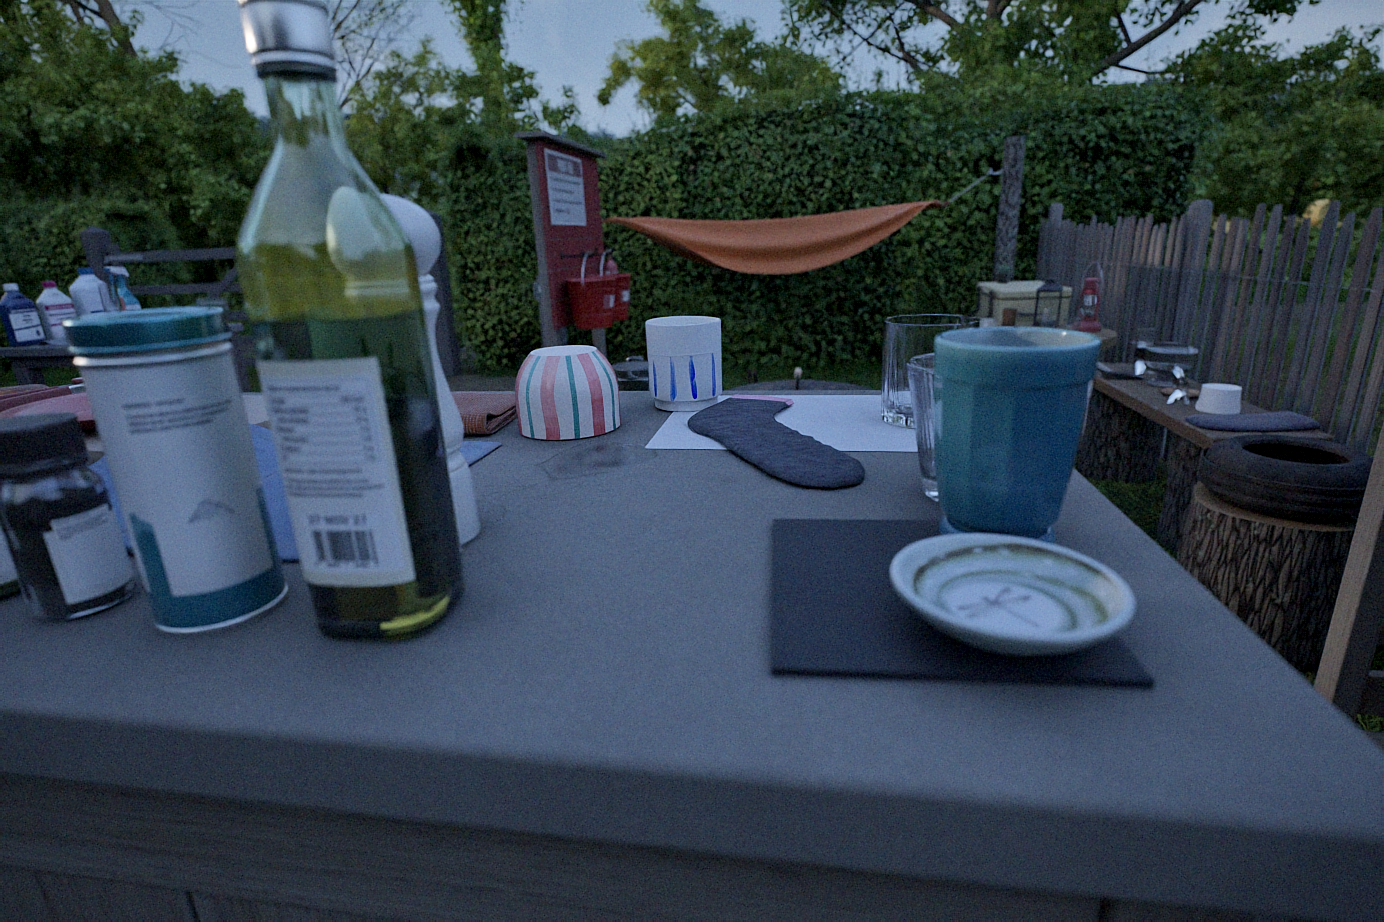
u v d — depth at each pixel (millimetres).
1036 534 381
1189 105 4670
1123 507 2647
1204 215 2904
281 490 533
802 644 305
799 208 5114
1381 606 1254
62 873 378
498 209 5791
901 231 5164
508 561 406
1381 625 1264
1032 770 235
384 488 304
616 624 335
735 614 339
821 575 365
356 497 303
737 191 5177
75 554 352
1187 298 2934
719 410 703
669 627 330
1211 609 327
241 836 344
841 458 541
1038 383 338
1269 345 2386
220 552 335
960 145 4922
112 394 304
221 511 333
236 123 10041
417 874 331
